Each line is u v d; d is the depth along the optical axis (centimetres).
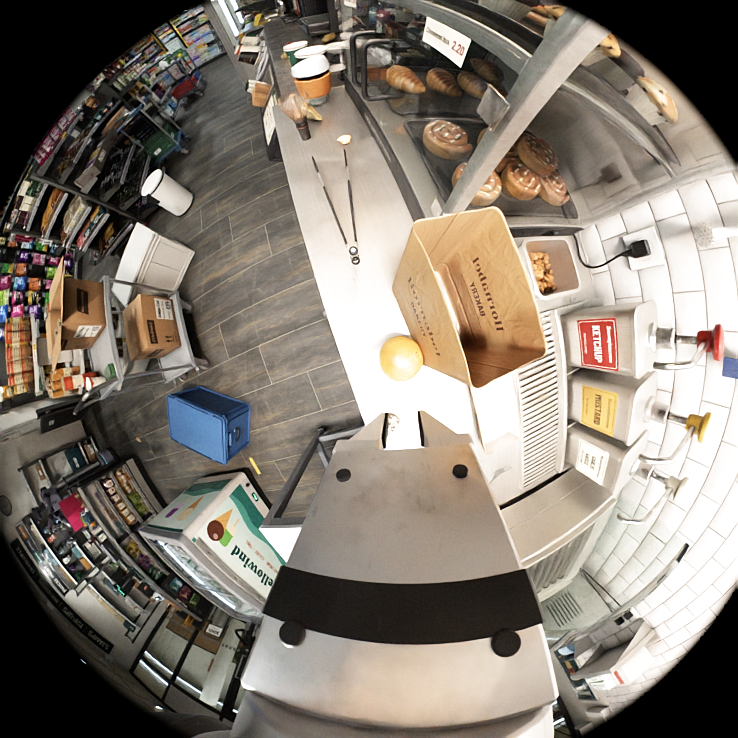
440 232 16.4
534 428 36.8
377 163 27.3
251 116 79.8
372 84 13.1
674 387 16.7
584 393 29.9
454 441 9.1
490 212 14.0
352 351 33.7
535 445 38.0
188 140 72.9
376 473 7.0
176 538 56.5
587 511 26.8
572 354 31.2
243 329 120.8
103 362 47.8
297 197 27.9
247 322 120.2
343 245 30.4
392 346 27.6
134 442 131.3
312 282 118.4
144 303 70.5
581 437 32.3
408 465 7.2
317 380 129.6
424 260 14.7
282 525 48.1
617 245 22.1
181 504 89.7
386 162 27.3
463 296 27.7
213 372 124.6
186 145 76.4
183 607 78.8
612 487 22.6
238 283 114.7
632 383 20.1
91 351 45.6
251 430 133.8
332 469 7.4
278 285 117.2
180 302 97.0
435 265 27.8
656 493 18.8
